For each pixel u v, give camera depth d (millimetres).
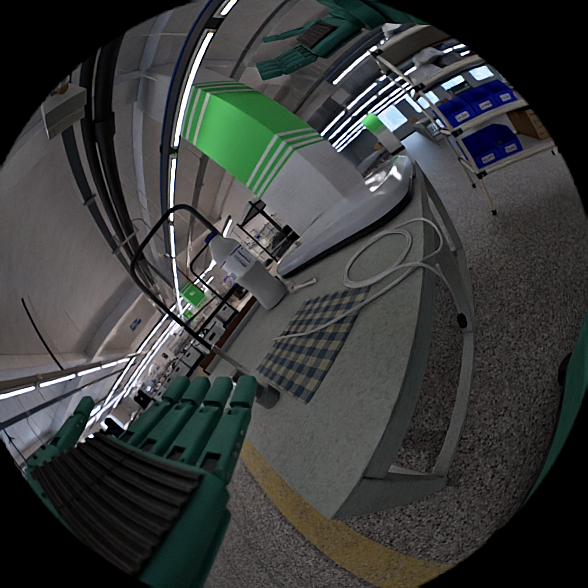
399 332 154
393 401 113
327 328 256
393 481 102
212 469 57
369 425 113
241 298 8355
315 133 1474
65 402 3883
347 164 1585
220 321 5835
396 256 239
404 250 224
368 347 174
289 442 155
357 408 133
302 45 87
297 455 136
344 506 74
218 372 532
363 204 350
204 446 78
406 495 113
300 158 1264
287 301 500
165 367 14991
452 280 358
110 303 5873
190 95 969
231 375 217
